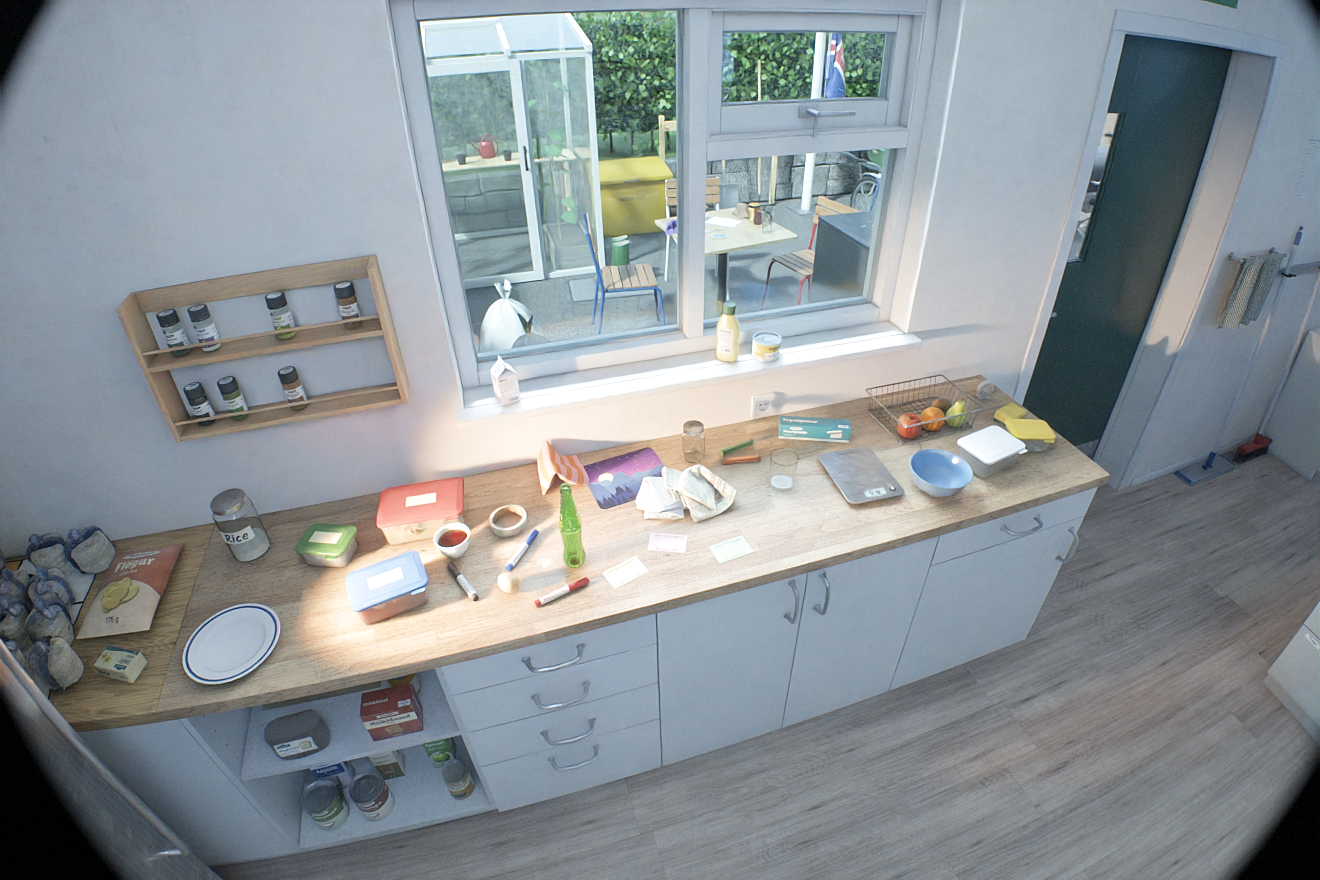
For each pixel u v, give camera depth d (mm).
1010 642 2227
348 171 1344
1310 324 2981
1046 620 2440
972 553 1814
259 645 1330
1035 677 2229
